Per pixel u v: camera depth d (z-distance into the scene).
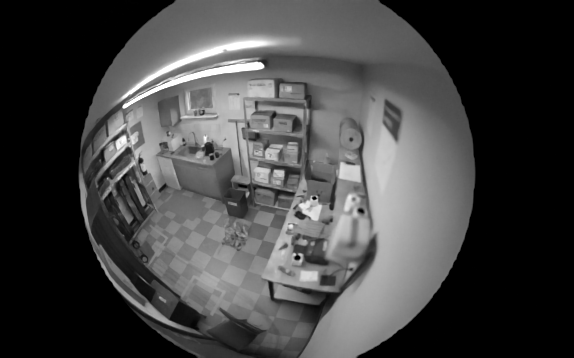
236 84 2.631
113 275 0.295
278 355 0.934
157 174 3.506
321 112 2.496
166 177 3.632
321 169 2.322
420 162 0.497
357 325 0.476
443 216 0.254
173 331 0.448
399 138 0.767
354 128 1.870
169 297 1.043
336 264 1.424
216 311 1.604
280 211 3.264
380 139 1.179
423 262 0.282
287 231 1.738
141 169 2.858
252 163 3.402
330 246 0.971
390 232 0.699
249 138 3.060
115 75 0.188
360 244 0.810
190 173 3.254
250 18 0.307
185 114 3.290
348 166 1.675
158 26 0.111
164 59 0.559
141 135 2.771
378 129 1.256
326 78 2.182
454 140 0.207
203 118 3.191
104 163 1.555
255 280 2.127
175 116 3.168
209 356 0.240
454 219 0.172
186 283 1.912
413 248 0.403
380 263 0.682
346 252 0.878
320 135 2.699
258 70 2.403
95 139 1.067
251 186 3.111
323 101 2.393
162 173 3.677
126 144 2.031
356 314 0.604
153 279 1.163
